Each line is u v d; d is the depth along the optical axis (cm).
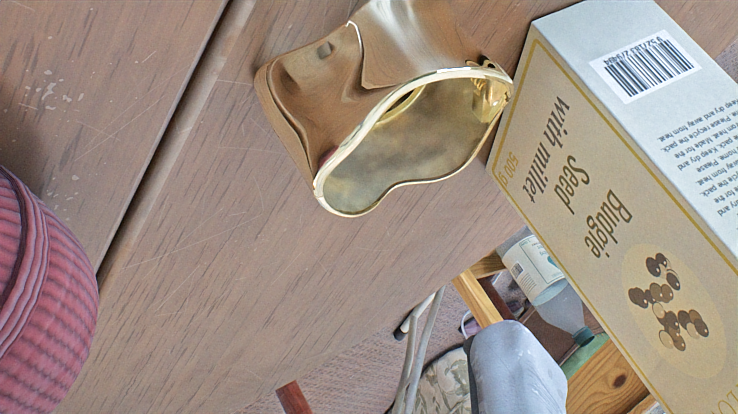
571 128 33.2
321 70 25.4
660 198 29.8
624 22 33.7
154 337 35.2
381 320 46.6
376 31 25.7
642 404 137.9
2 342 19.9
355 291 42.3
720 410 30.4
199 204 30.4
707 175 29.4
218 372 40.6
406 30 25.8
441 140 29.5
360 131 24.2
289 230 34.9
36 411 22.6
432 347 306.1
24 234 20.7
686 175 29.3
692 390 31.5
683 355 31.3
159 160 28.1
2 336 19.9
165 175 28.3
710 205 28.6
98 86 24.0
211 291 35.0
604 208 32.9
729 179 29.4
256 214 32.7
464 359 312.0
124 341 34.2
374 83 24.6
